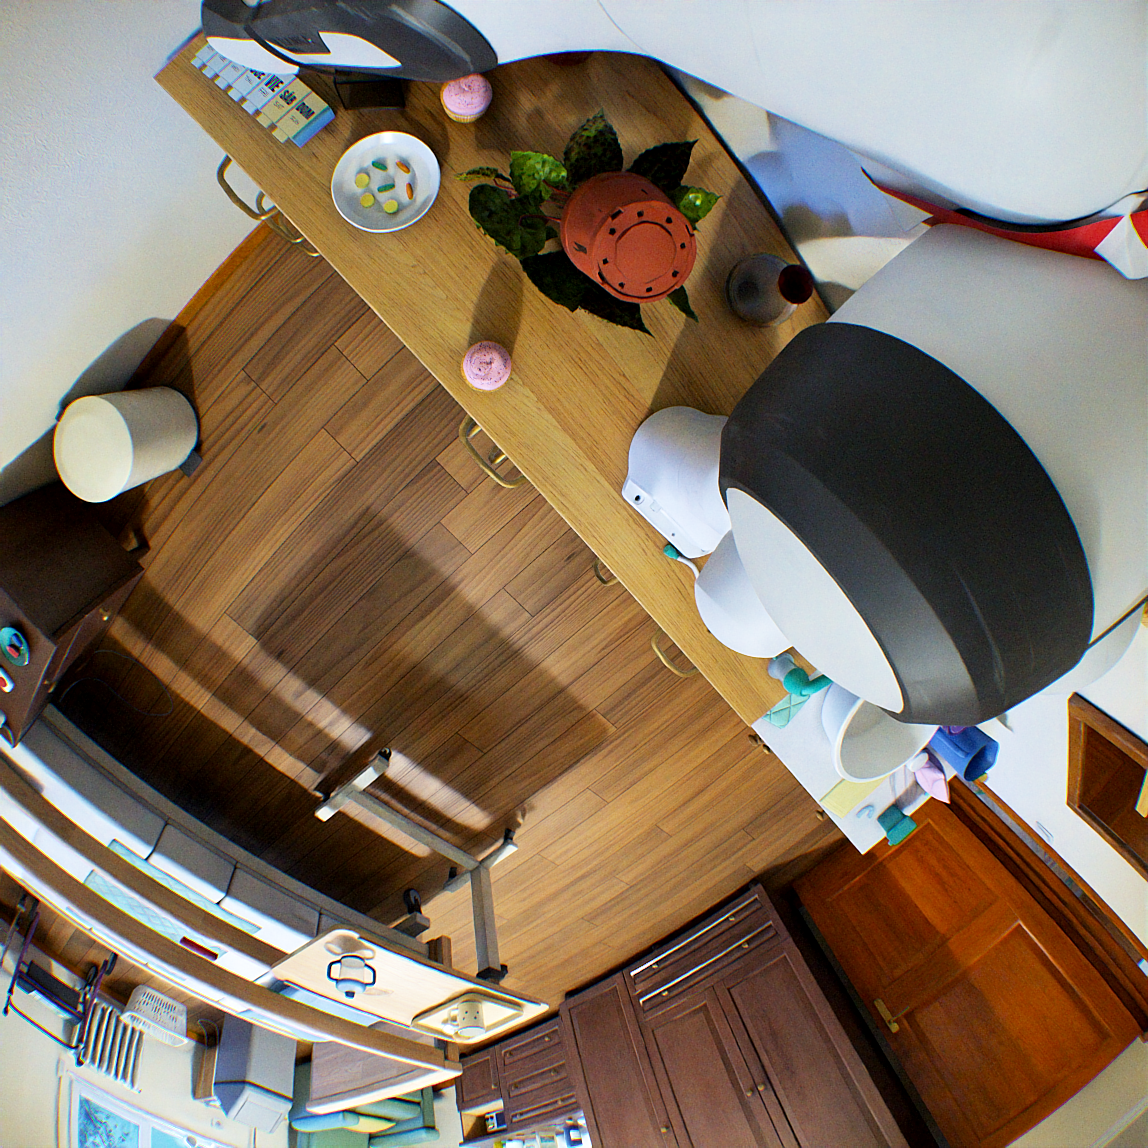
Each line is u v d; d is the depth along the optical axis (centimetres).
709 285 64.5
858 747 113.6
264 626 154.0
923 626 7.9
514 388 64.9
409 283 57.0
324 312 125.0
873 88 5.6
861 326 8.8
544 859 220.0
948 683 8.3
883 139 6.7
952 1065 145.9
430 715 179.3
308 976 114.1
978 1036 148.6
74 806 108.8
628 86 51.7
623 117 53.5
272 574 148.7
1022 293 7.1
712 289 64.8
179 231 79.6
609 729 198.1
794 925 243.3
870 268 56.1
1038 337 6.8
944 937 196.7
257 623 153.1
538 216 48.9
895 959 205.0
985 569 7.2
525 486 156.6
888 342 8.2
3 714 82.4
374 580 157.0
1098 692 66.2
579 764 201.8
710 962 237.9
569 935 249.2
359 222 51.3
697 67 8.4
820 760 117.3
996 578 7.1
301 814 184.5
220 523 139.1
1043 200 5.5
